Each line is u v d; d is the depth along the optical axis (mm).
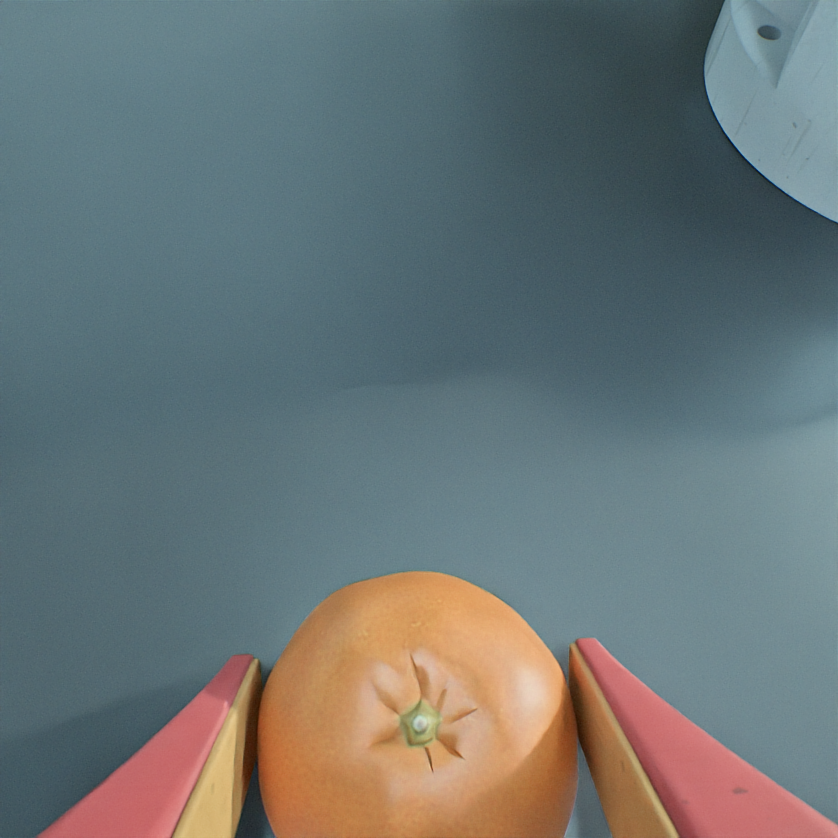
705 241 189
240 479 157
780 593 146
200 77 218
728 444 162
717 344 174
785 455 160
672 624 143
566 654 140
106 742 132
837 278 184
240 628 142
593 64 222
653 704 101
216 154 203
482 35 228
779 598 146
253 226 191
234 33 228
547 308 179
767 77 186
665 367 171
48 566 148
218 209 193
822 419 165
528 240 189
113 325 176
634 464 159
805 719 135
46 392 167
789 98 182
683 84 218
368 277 183
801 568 148
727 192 198
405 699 102
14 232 189
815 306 180
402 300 180
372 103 213
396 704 102
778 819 77
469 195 196
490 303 179
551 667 112
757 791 82
